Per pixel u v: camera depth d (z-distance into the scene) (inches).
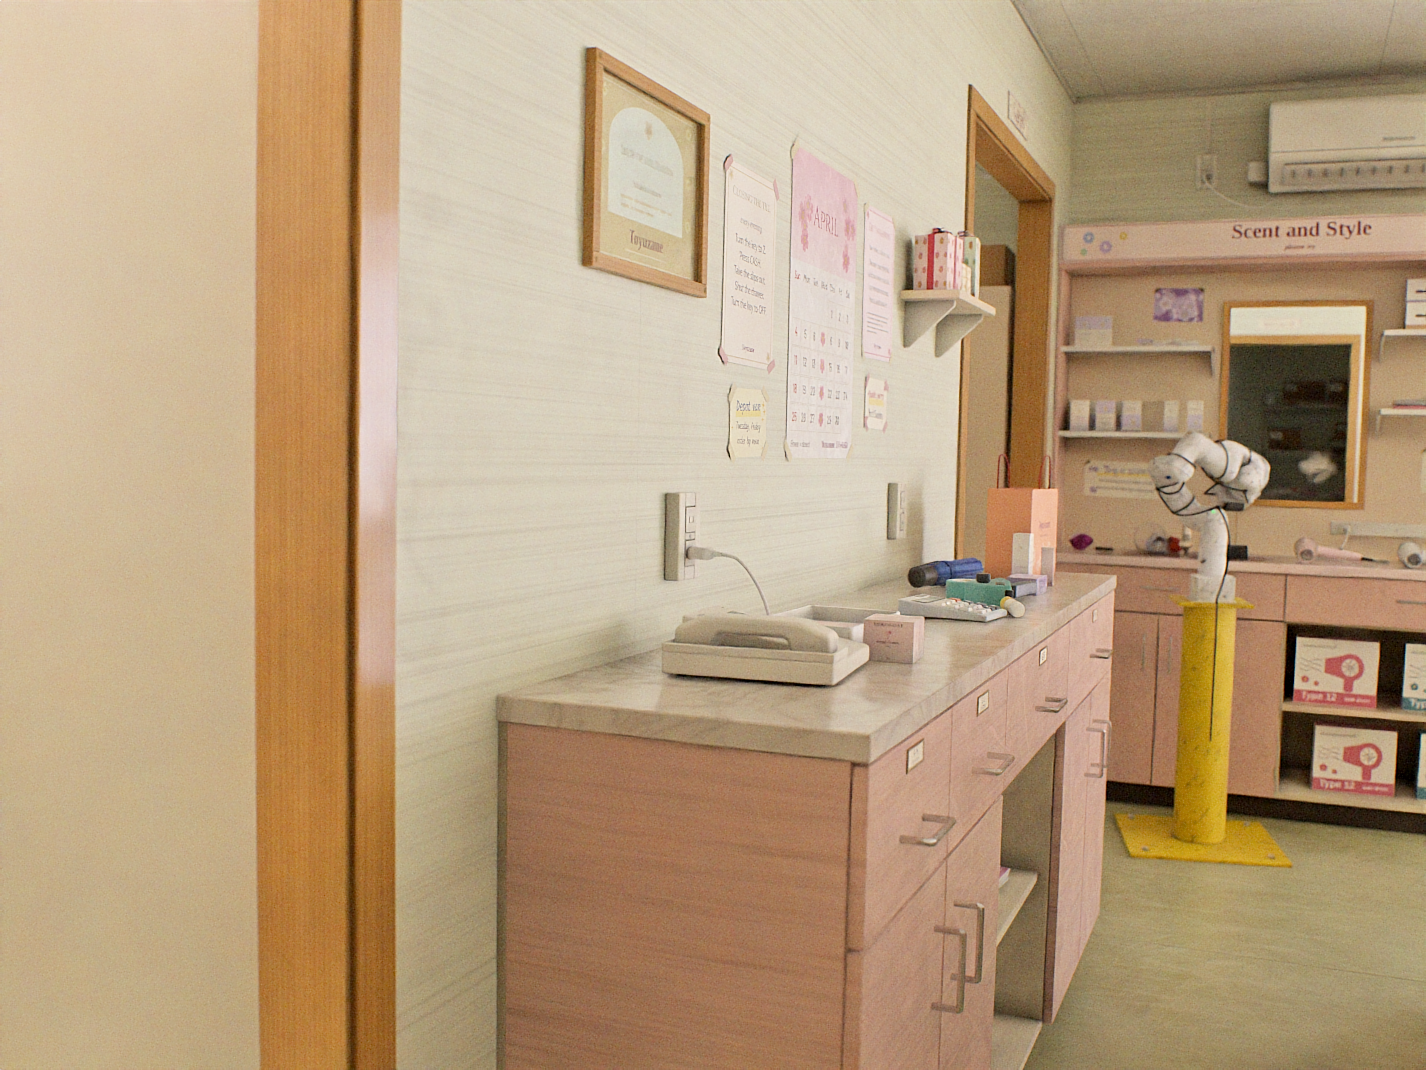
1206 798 158.51
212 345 51.51
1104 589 115.17
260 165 47.83
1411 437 176.85
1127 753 177.13
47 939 56.98
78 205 53.94
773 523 87.00
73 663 55.39
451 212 52.42
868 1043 52.80
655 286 69.44
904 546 117.14
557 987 56.86
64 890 56.38
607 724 54.99
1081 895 112.46
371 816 48.80
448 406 52.89
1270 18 154.87
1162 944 126.75
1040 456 179.09
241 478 51.28
